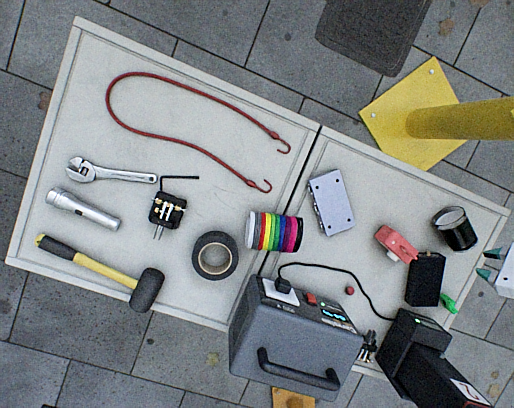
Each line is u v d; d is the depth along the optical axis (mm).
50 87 1405
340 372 774
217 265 885
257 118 819
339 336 754
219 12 1420
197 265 829
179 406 1796
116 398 1741
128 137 794
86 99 766
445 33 1545
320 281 929
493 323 1917
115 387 1727
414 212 919
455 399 720
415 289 924
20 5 1331
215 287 897
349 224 877
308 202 878
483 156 1696
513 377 2013
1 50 1356
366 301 959
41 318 1606
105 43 747
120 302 1635
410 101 1582
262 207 867
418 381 831
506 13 1560
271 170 850
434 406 762
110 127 785
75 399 1716
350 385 1892
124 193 820
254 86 1500
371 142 1614
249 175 846
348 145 860
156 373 1737
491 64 1602
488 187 1735
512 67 1617
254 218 799
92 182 805
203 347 1737
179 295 890
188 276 882
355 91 1555
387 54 1535
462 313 1878
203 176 833
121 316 1650
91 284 857
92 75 757
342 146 862
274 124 827
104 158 797
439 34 1545
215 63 1461
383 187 893
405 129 1607
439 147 1646
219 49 1451
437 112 1372
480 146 1683
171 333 1700
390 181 892
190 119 802
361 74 1542
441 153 1653
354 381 1889
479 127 1139
